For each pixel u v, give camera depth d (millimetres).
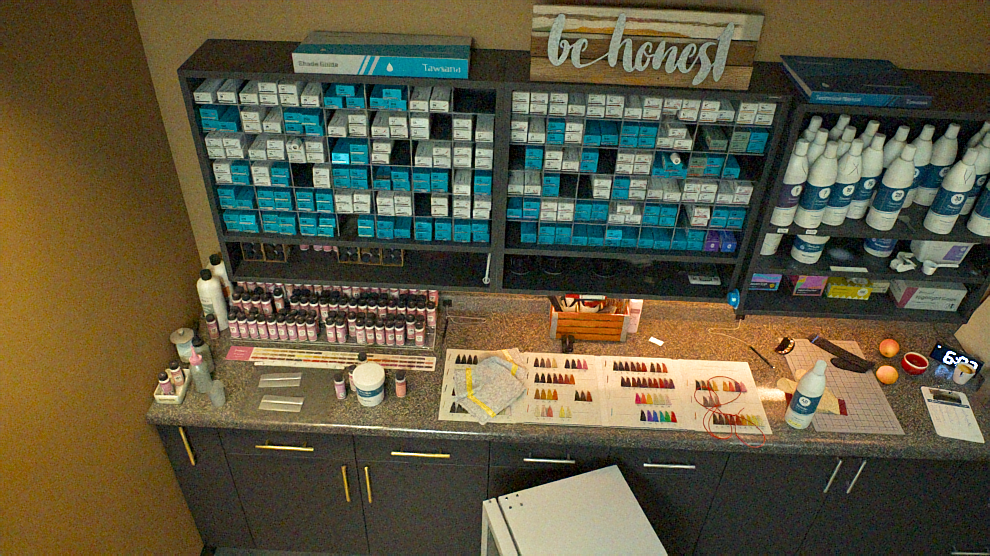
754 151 2098
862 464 2320
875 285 2430
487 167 2154
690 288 2435
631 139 2086
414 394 2415
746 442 2290
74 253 1877
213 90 2048
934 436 2330
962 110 1914
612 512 2139
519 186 2199
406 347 2594
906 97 1898
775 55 2135
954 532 2597
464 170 2261
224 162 2192
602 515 2130
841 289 2396
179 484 2570
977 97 1990
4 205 1597
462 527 2670
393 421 2318
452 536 2710
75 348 1900
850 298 2416
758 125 2098
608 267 2430
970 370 2505
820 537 2638
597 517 2124
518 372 2491
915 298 2358
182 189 2500
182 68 1975
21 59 1629
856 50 2116
